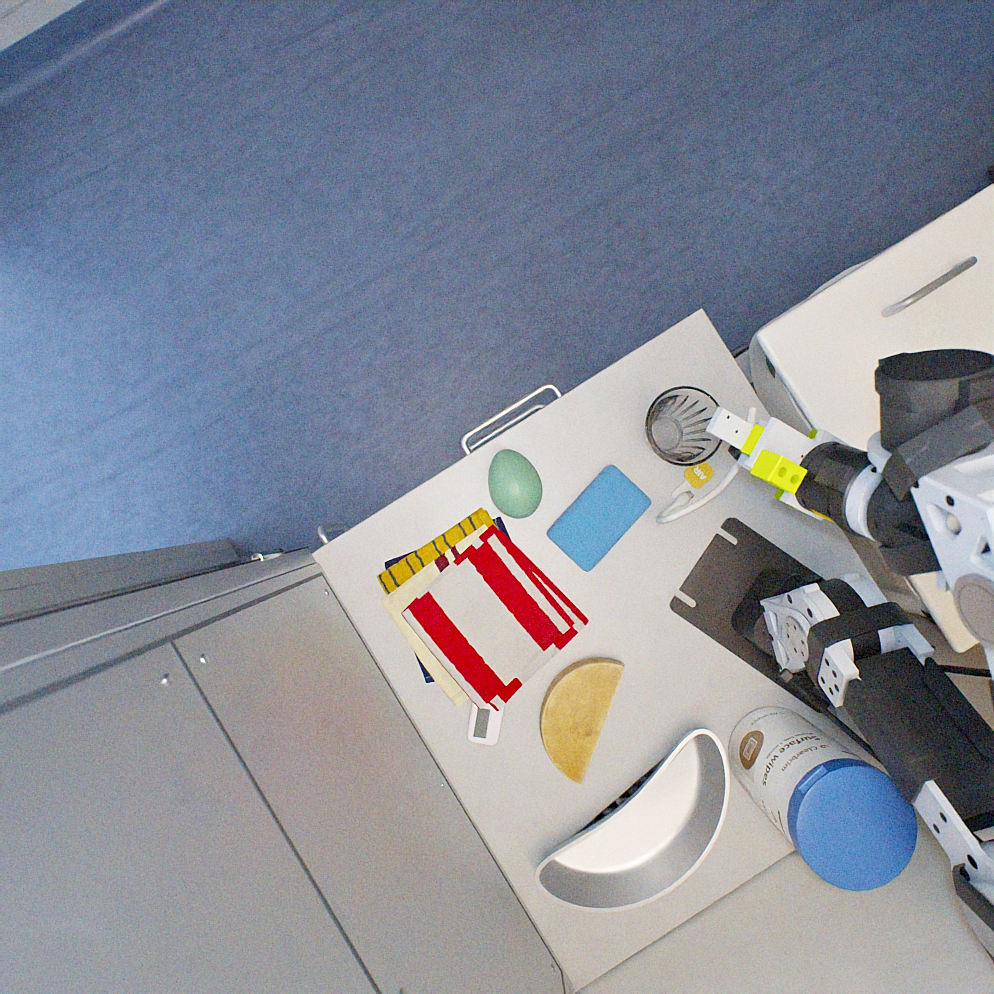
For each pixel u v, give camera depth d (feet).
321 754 1.565
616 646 2.402
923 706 1.619
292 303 5.430
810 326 2.477
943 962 1.732
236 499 5.372
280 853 1.196
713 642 2.402
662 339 2.442
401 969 1.352
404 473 5.379
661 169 5.469
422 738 2.357
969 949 1.724
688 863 2.255
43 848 0.775
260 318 5.425
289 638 1.776
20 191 5.463
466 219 5.455
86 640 1.052
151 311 5.427
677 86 5.495
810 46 5.507
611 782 2.384
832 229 5.451
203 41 5.509
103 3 5.277
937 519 1.185
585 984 2.359
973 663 2.776
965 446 1.135
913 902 1.937
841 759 1.884
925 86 5.494
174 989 0.831
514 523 2.418
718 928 2.266
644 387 2.435
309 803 1.388
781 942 2.071
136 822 0.927
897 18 5.515
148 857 0.912
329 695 1.807
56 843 0.794
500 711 2.346
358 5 5.520
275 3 5.520
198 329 5.422
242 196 5.462
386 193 5.462
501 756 2.387
